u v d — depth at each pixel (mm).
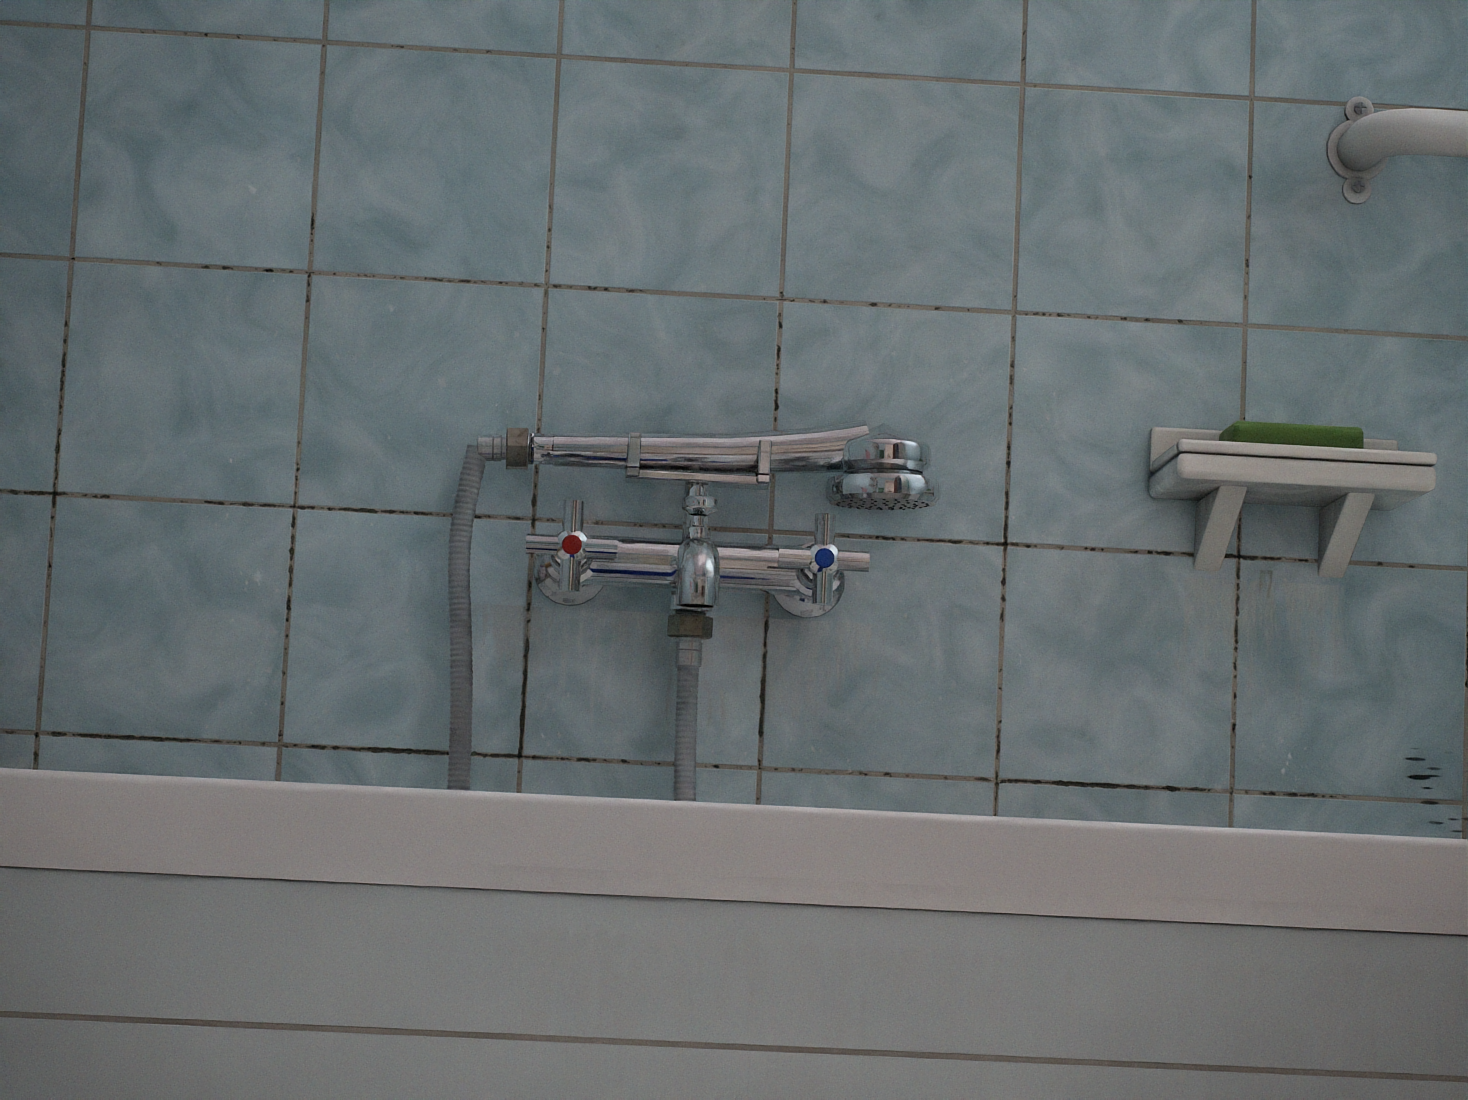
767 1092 1351
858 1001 1358
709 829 1357
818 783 2062
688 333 2090
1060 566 2087
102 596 2049
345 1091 1341
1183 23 2132
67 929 1342
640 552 1999
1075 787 2071
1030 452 2094
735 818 1358
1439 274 2123
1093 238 2112
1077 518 2091
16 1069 1334
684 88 2108
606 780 2054
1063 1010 1362
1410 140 2058
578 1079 1347
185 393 2066
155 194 2080
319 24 2098
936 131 2114
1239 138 2126
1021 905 1361
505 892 1354
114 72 2087
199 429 2064
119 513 2055
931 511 2086
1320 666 2090
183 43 2092
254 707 2047
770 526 2079
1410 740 2088
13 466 2055
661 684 2063
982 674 2076
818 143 2109
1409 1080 1368
